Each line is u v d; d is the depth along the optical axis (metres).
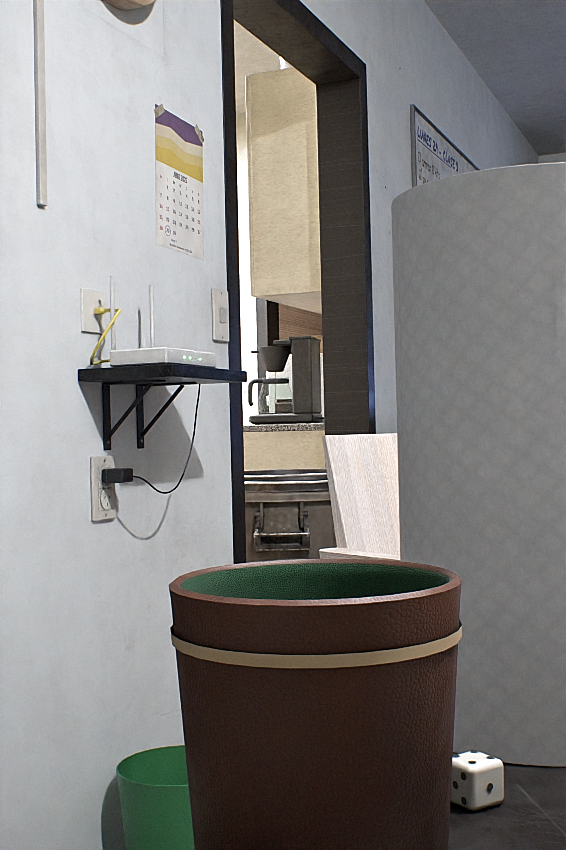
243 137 5.523
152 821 1.774
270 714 0.230
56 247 1.815
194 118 2.300
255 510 2.812
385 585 0.290
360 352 3.355
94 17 1.941
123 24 2.035
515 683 0.392
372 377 3.384
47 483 1.774
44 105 1.776
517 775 0.380
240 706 0.233
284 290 3.617
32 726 1.717
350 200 3.368
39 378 1.761
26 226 1.738
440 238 0.410
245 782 0.234
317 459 3.568
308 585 0.298
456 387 0.405
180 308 2.220
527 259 0.391
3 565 1.661
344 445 1.794
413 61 3.949
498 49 4.672
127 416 2.015
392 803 0.233
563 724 0.387
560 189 0.388
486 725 0.398
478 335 0.399
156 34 2.154
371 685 0.230
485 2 4.144
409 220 0.427
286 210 3.613
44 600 1.757
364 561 0.295
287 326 5.915
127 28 2.049
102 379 1.841
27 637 1.712
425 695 0.238
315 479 2.808
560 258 0.388
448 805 0.254
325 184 3.403
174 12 2.227
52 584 1.779
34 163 1.762
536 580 0.390
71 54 1.870
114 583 1.957
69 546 1.828
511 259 0.393
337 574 0.297
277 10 2.795
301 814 0.230
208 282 2.343
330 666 0.227
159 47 2.164
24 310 1.728
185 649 0.245
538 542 0.389
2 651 1.653
